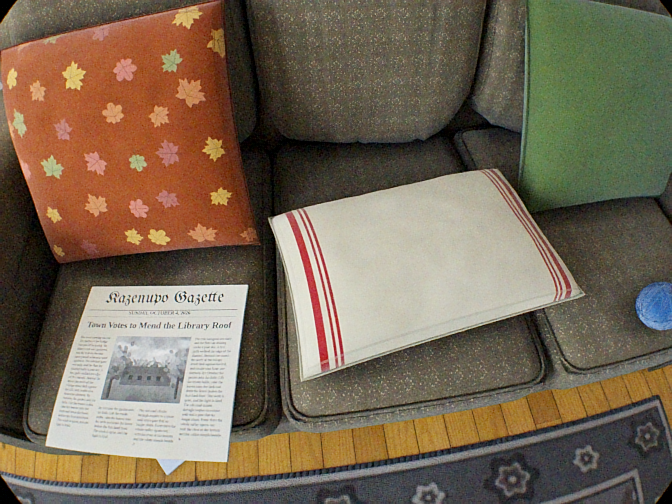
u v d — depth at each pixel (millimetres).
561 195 652
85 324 573
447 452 853
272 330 610
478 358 549
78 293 615
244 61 637
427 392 537
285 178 786
